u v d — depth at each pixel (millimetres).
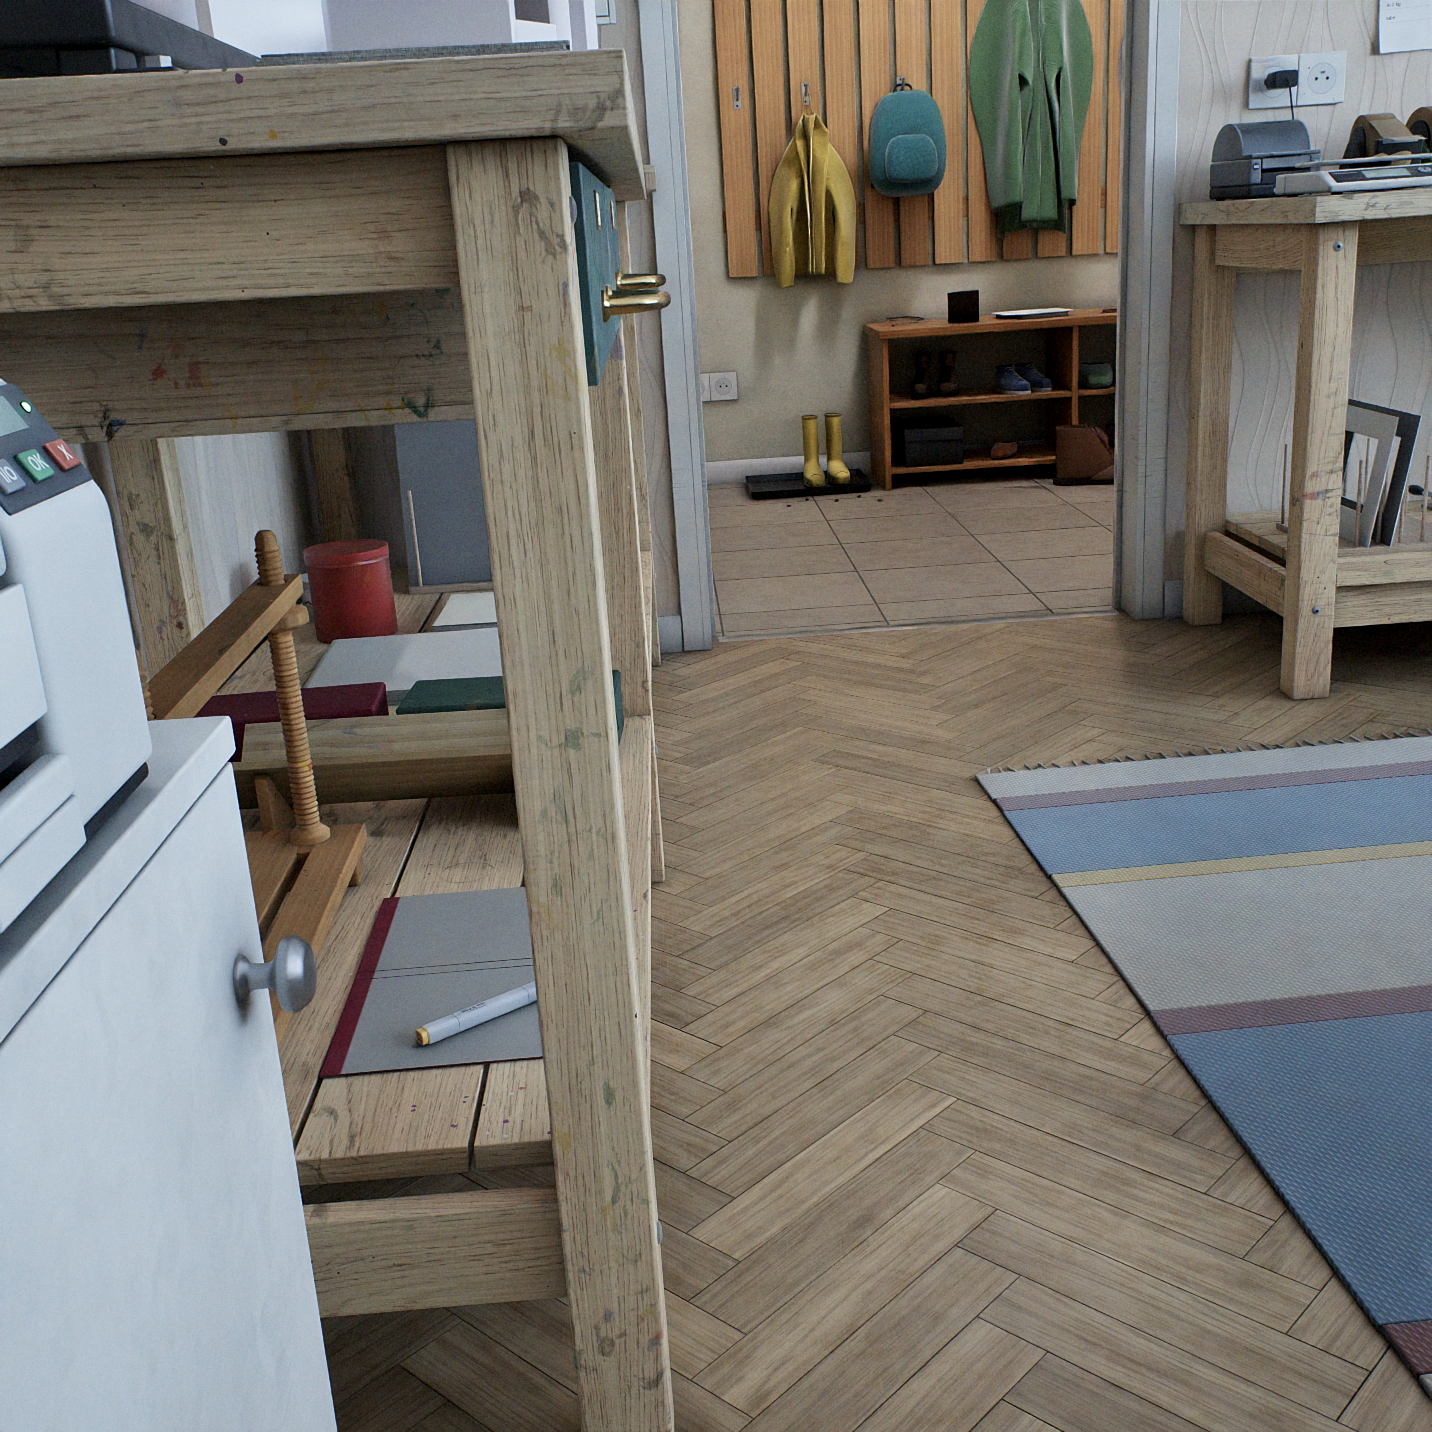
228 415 903
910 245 4772
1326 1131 1357
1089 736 2410
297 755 1409
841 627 3142
